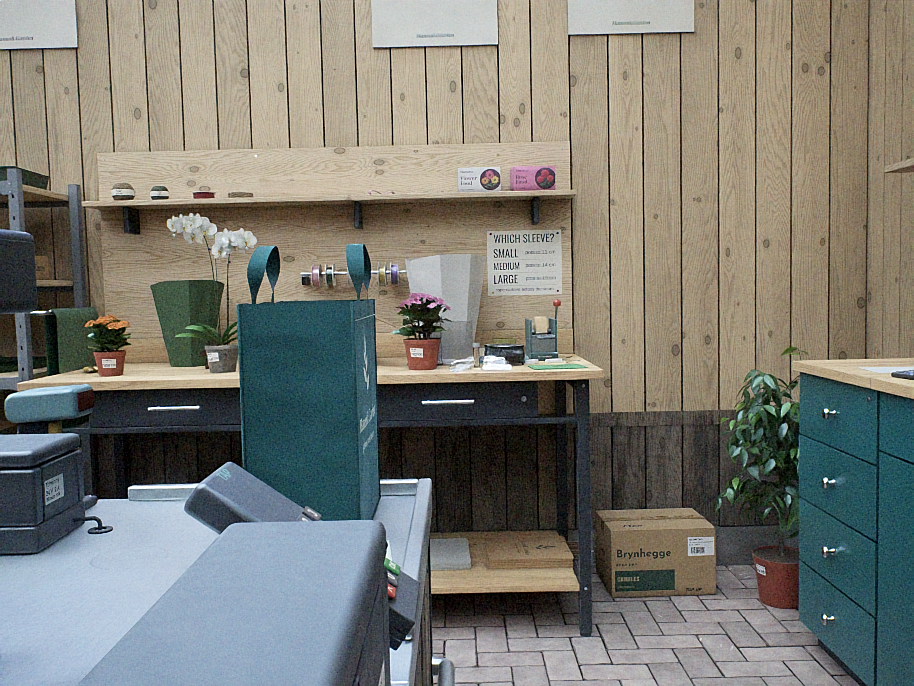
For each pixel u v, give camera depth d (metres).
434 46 3.409
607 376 3.496
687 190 3.443
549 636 2.865
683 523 3.253
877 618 2.226
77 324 3.214
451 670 1.262
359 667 0.406
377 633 0.483
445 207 3.434
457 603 3.186
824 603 2.550
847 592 2.396
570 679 2.550
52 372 3.097
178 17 3.416
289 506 0.664
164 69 3.421
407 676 0.693
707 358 3.489
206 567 0.465
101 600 0.882
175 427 2.820
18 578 0.958
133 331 3.475
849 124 3.422
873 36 3.367
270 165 3.426
